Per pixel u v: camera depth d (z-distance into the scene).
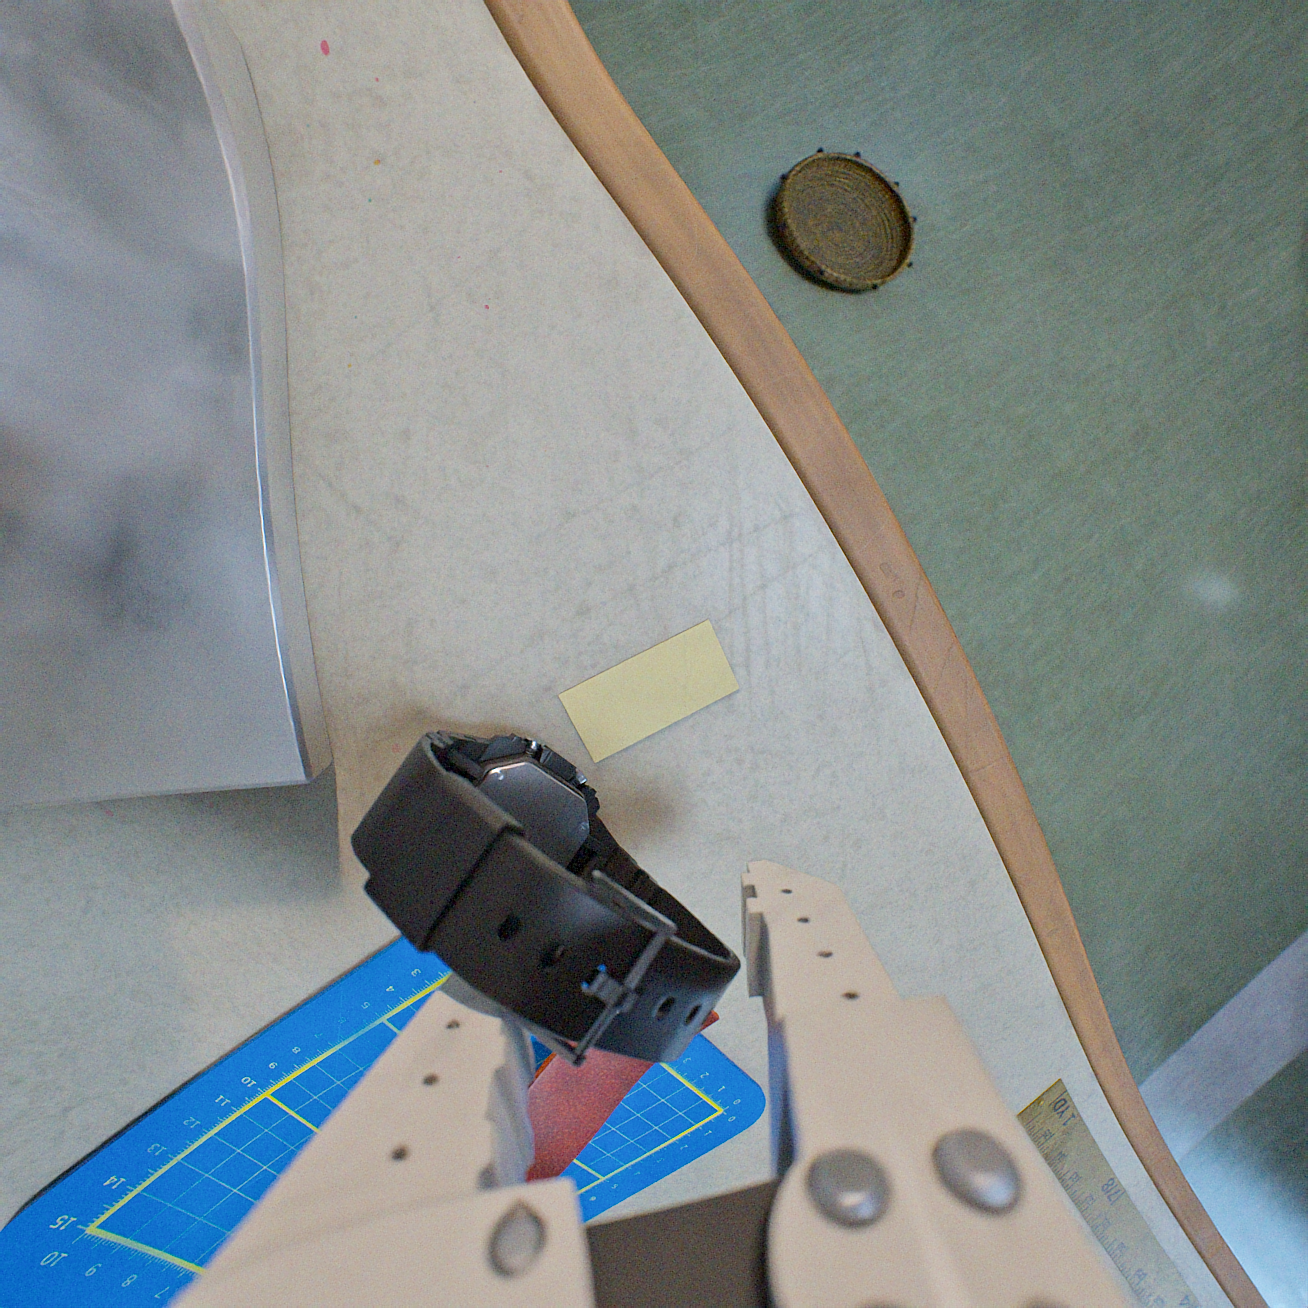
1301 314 1.294
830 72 0.928
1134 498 1.254
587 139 0.112
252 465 0.097
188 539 0.097
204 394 0.093
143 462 0.092
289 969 0.130
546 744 0.135
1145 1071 1.754
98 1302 0.130
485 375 0.118
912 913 0.168
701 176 0.919
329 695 0.122
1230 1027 1.839
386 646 0.124
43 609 0.092
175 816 0.117
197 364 0.091
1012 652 1.232
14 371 0.086
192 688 0.101
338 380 0.111
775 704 0.146
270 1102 0.131
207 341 0.091
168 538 0.095
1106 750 1.362
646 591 0.134
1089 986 0.201
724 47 0.880
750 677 0.143
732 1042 0.163
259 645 0.103
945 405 1.098
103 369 0.088
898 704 0.154
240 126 0.090
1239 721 1.509
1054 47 1.017
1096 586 1.263
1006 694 1.247
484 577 0.126
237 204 0.088
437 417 0.118
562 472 0.126
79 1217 0.125
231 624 0.101
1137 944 1.574
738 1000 0.160
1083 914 1.463
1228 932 1.714
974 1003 0.184
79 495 0.090
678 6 0.852
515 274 0.115
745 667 0.143
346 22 0.099
